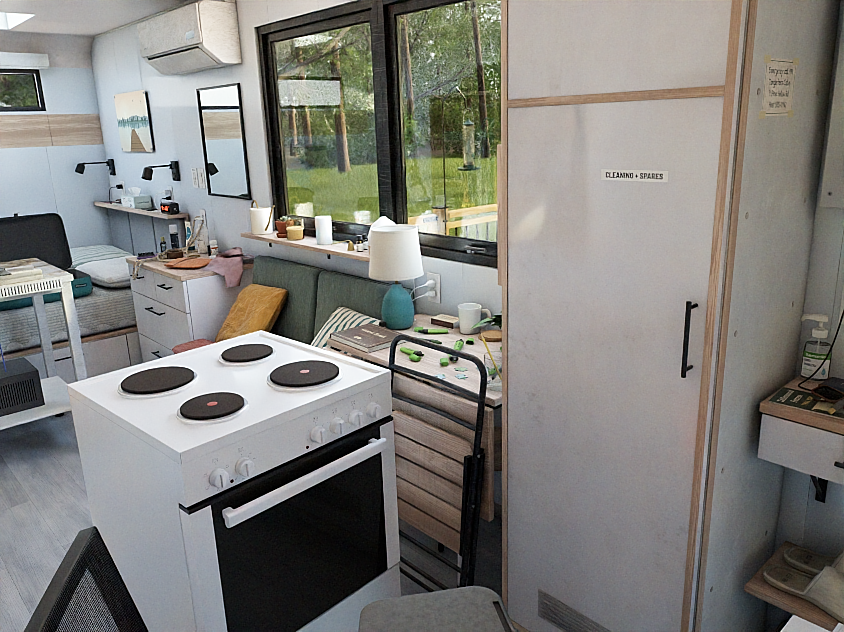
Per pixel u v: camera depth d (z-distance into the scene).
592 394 1.549
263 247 3.539
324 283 3.013
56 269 3.177
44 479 3.009
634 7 1.289
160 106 4.140
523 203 1.585
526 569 1.834
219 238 3.904
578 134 1.437
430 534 2.016
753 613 1.770
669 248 1.336
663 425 1.427
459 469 1.889
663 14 1.251
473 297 2.454
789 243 1.483
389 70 2.592
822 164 1.532
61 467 3.113
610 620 1.647
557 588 1.760
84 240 5.052
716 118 1.218
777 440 1.466
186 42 3.269
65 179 4.893
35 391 3.199
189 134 3.919
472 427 1.829
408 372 2.021
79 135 4.905
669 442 1.425
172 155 4.155
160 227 4.377
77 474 3.044
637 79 1.314
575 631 1.740
